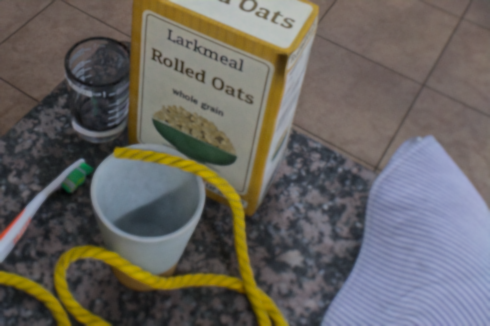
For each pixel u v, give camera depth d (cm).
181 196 55.3
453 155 180.0
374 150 180.2
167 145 61.3
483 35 212.6
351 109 189.7
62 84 71.4
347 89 194.8
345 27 212.8
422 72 200.6
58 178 62.2
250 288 54.9
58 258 57.9
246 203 60.2
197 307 55.4
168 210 57.1
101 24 209.6
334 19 215.2
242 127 55.1
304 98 191.9
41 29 207.1
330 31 211.3
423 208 55.6
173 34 53.3
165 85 57.0
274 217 61.4
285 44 49.4
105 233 51.1
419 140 62.8
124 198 56.7
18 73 194.3
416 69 201.4
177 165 52.4
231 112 54.8
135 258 51.4
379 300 53.3
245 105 53.6
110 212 55.7
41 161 64.6
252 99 52.8
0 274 55.8
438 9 220.4
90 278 56.7
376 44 208.1
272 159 57.9
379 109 190.1
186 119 58.0
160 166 55.6
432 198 56.1
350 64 201.8
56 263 57.5
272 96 51.6
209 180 52.6
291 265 58.2
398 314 50.6
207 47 52.2
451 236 52.4
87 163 64.7
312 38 53.8
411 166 59.6
